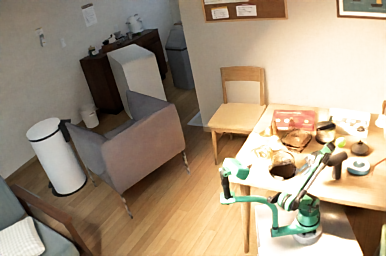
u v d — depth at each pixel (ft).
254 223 6.707
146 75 10.374
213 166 8.868
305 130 5.451
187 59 13.369
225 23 8.046
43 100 11.416
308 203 3.645
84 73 12.925
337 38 6.623
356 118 5.378
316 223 3.879
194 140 10.295
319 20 6.637
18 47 10.122
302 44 7.210
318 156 3.463
